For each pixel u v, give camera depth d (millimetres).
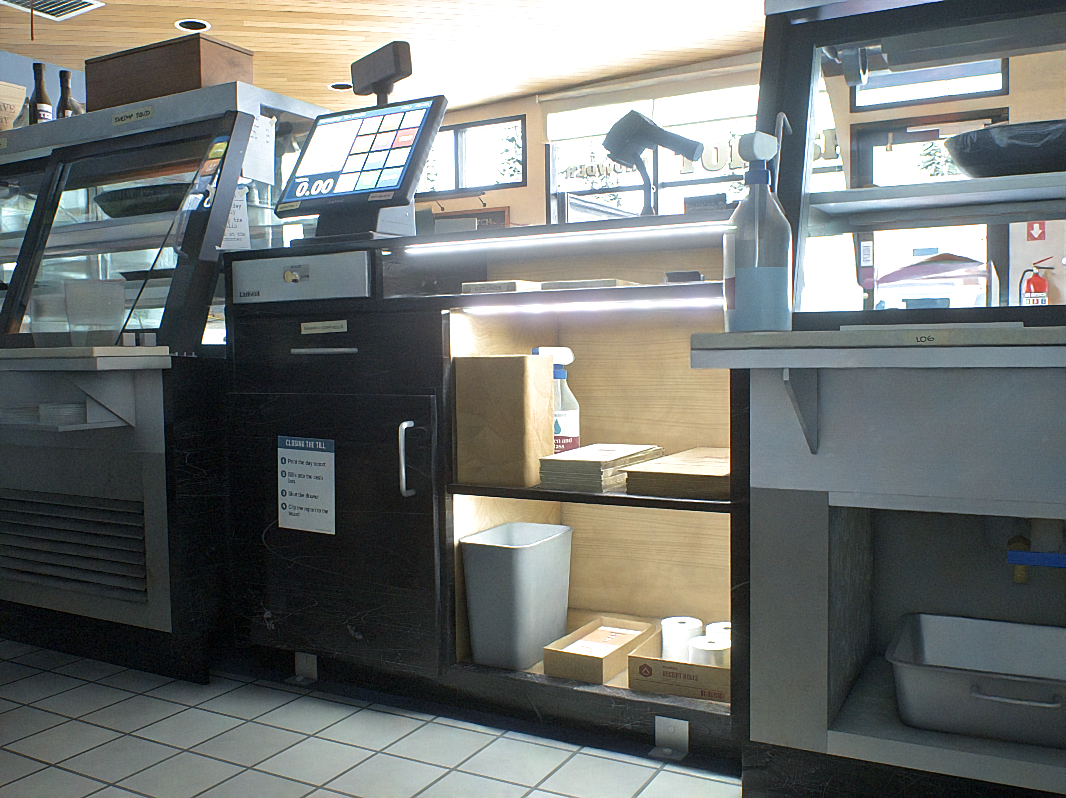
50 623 2267
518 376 1755
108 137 2323
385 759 1646
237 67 2274
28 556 2198
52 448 2142
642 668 1683
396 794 1514
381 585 1871
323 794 1516
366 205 2016
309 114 2293
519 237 1716
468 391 1809
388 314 1855
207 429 2025
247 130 2119
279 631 2006
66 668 2137
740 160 6728
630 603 2162
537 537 1993
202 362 2011
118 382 1965
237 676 2079
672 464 1722
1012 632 1501
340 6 5387
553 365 2013
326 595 1939
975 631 1525
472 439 1809
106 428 2049
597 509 2190
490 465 1793
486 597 1810
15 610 2331
